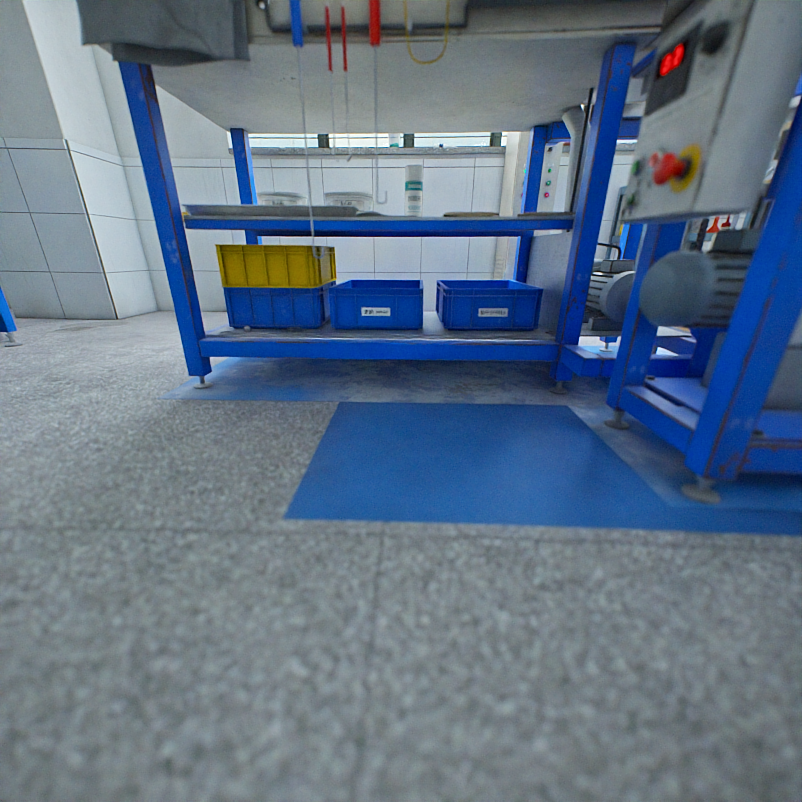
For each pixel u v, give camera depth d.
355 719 0.343
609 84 0.848
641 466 0.742
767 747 0.330
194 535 0.561
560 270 1.181
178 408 1.011
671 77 0.583
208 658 0.394
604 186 0.918
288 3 0.799
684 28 0.566
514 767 0.313
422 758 0.318
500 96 1.092
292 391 1.134
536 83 1.012
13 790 0.305
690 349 1.098
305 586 0.476
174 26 0.763
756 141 0.505
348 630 0.421
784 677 0.383
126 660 0.394
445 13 0.795
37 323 2.147
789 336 0.531
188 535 0.561
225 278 1.160
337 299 1.180
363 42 0.817
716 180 0.522
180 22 0.760
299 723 0.341
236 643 0.408
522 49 0.844
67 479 0.700
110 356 1.502
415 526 0.579
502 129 1.382
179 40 0.770
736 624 0.434
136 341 1.750
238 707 0.353
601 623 0.431
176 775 0.310
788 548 0.544
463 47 0.834
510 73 0.954
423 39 0.811
